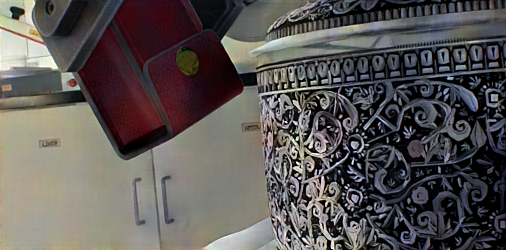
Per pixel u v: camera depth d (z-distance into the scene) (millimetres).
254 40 2011
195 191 2057
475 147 335
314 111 364
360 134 350
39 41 2462
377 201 348
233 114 2020
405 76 340
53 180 2166
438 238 339
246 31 1985
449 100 336
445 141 336
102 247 2136
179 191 2069
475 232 336
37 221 2186
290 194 382
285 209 389
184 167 2062
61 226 2166
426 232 340
